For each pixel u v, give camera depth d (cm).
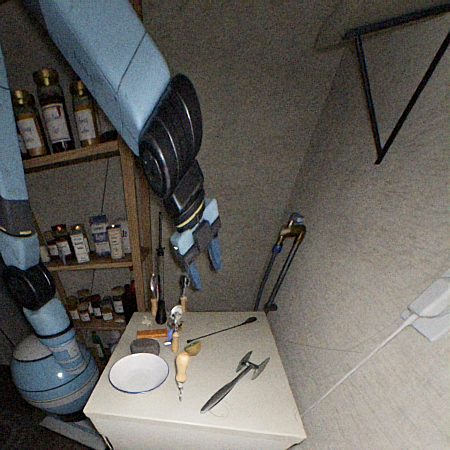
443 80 28.6
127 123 27.3
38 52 63.8
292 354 60.0
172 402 45.7
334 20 28.1
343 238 44.7
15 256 54.7
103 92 26.5
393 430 29.1
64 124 63.8
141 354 51.9
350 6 24.7
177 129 25.5
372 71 42.6
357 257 40.0
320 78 57.9
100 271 116.0
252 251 93.8
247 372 45.9
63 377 91.9
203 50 58.1
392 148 35.4
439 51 29.1
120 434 55.0
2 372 210.2
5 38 63.0
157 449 58.6
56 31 25.2
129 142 29.6
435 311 24.4
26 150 71.8
